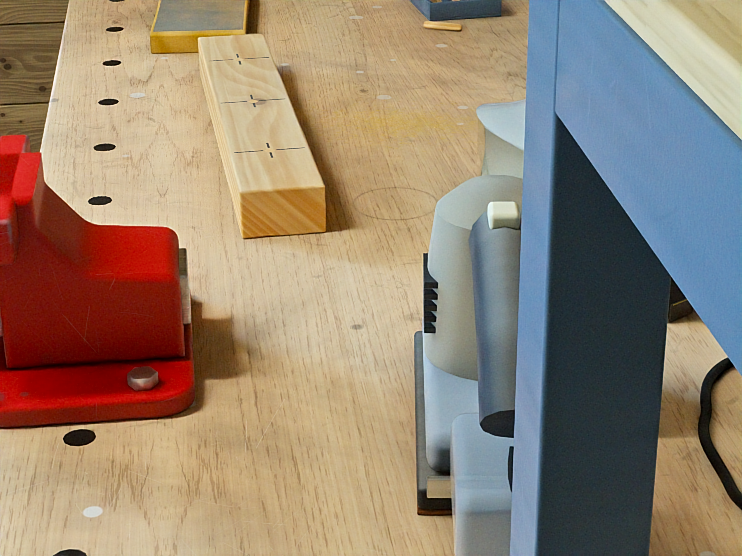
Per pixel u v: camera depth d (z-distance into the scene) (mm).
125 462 870
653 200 317
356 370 964
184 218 1184
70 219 962
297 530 808
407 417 912
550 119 403
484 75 1494
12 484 851
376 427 902
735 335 273
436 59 1542
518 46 1579
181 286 948
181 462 869
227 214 1190
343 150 1313
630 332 429
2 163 943
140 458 874
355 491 841
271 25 1656
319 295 1061
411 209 1196
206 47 1455
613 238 416
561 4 384
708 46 282
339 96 1441
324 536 803
